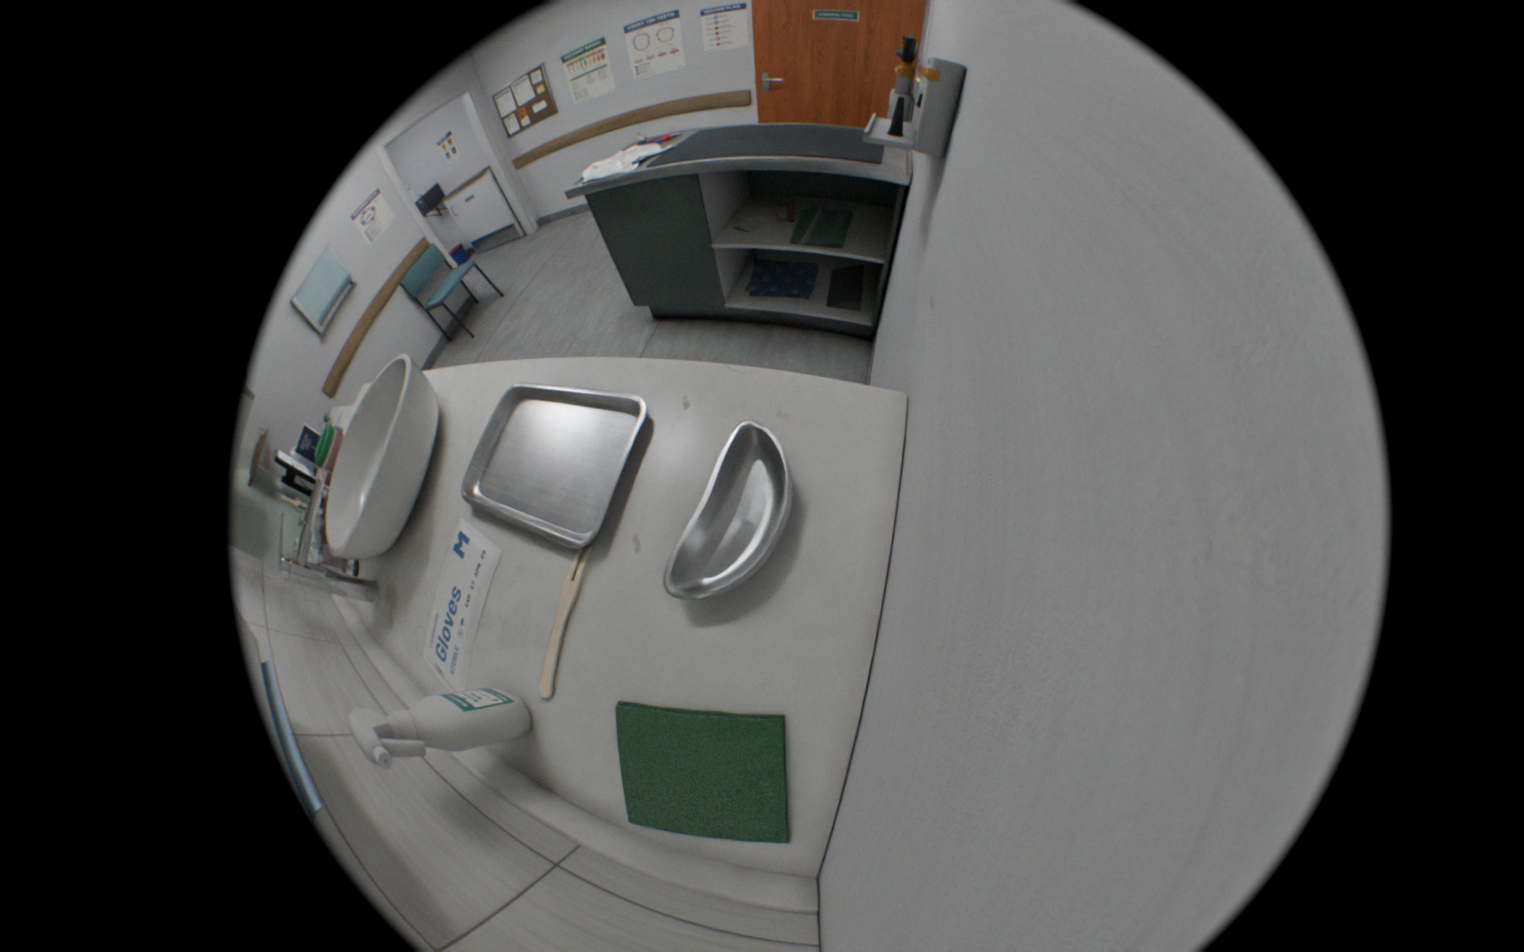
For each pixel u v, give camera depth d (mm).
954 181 260
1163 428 56
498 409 400
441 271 1268
